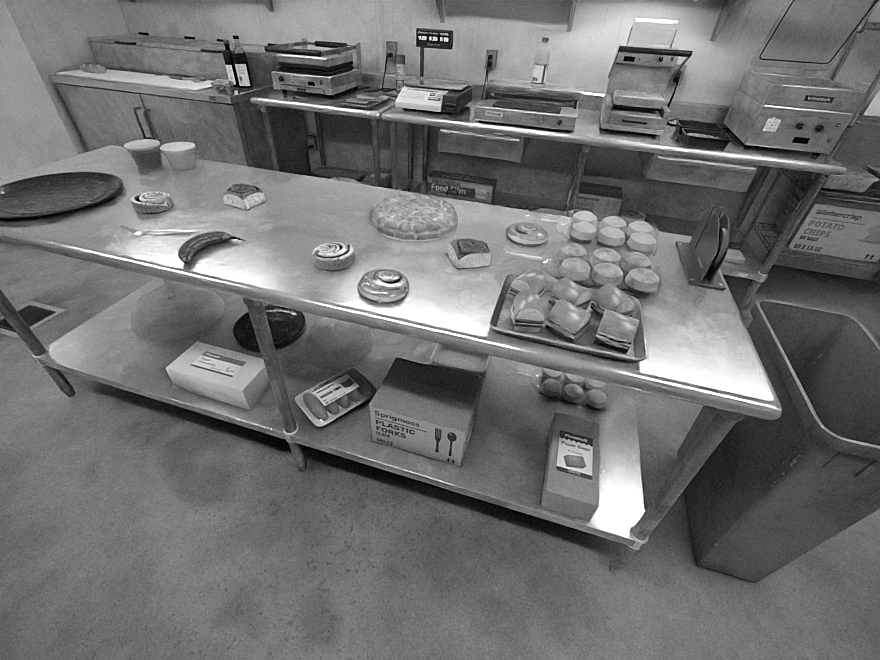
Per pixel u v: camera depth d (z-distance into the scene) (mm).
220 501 1510
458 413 1311
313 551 1389
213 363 1550
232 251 1153
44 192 1403
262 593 1288
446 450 1343
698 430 1568
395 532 1449
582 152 2350
